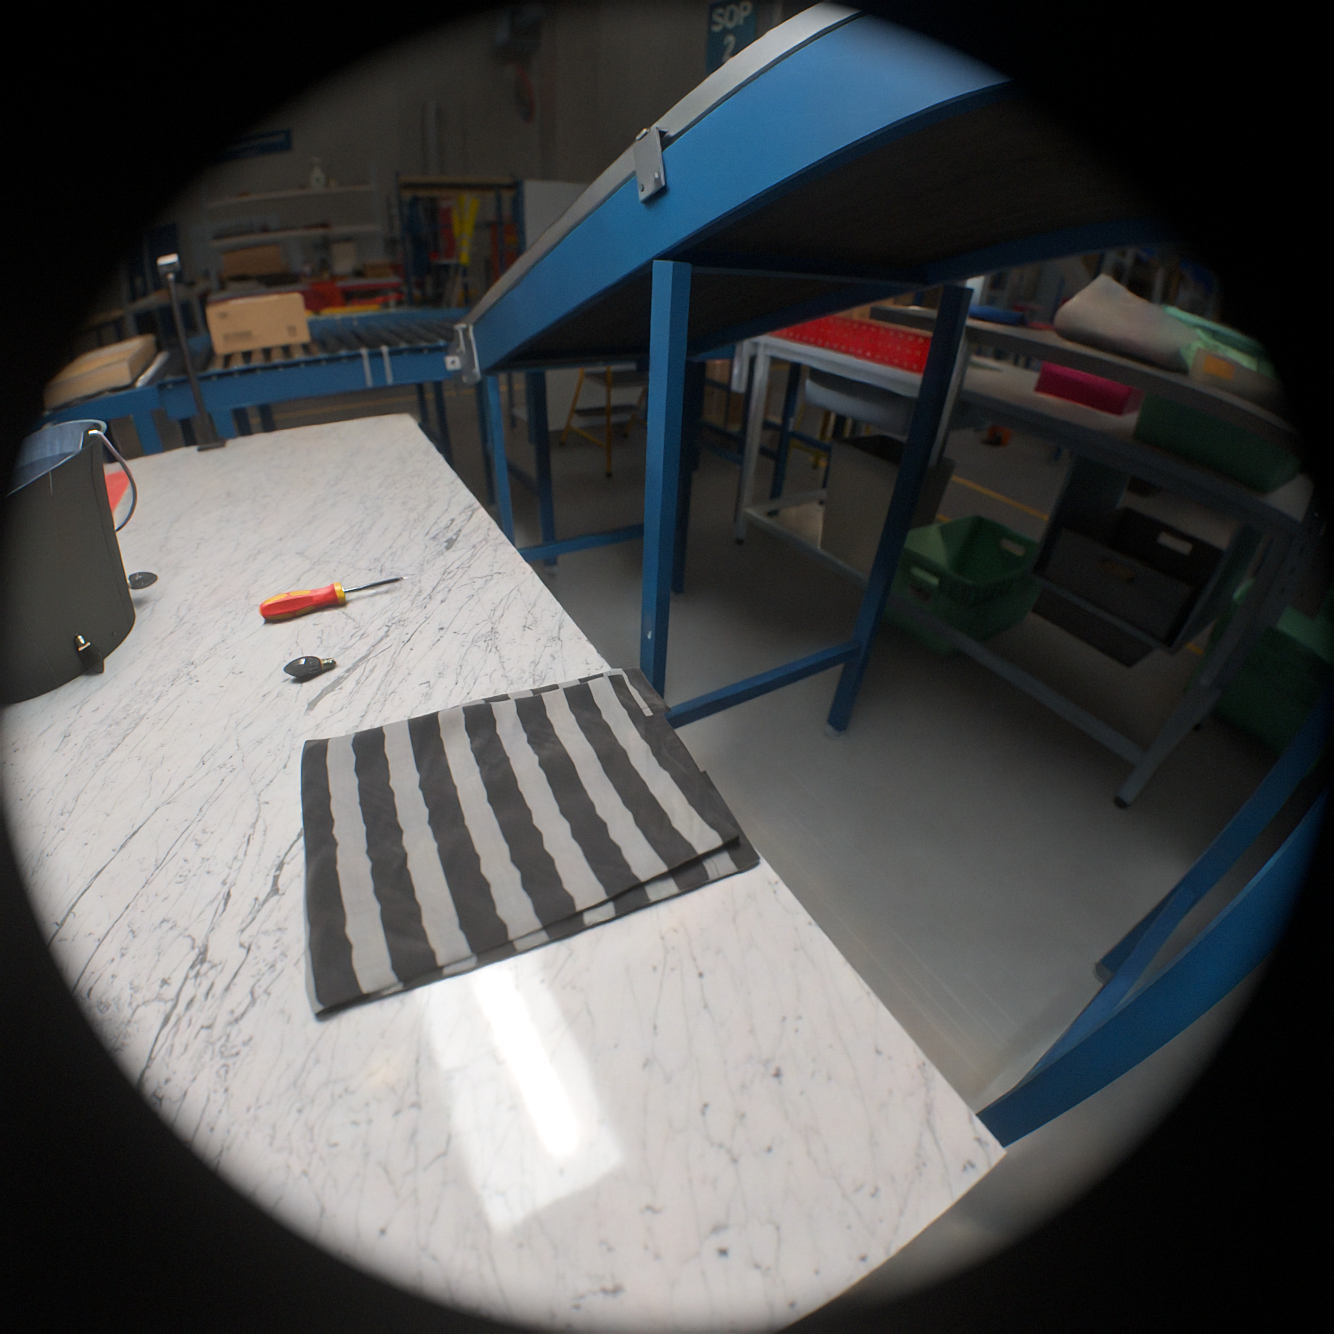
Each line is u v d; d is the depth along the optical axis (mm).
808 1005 368
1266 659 1691
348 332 1980
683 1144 301
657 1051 342
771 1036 352
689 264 742
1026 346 1011
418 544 860
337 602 710
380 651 647
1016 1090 606
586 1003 363
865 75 425
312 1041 328
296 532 881
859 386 2098
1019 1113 608
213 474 1086
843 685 1631
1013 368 2066
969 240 906
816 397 2289
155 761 495
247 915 390
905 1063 338
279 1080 307
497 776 494
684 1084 327
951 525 2306
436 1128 299
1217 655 1233
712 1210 275
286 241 5571
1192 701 1309
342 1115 297
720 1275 249
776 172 545
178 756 503
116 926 366
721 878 442
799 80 480
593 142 5519
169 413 1483
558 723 556
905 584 2123
